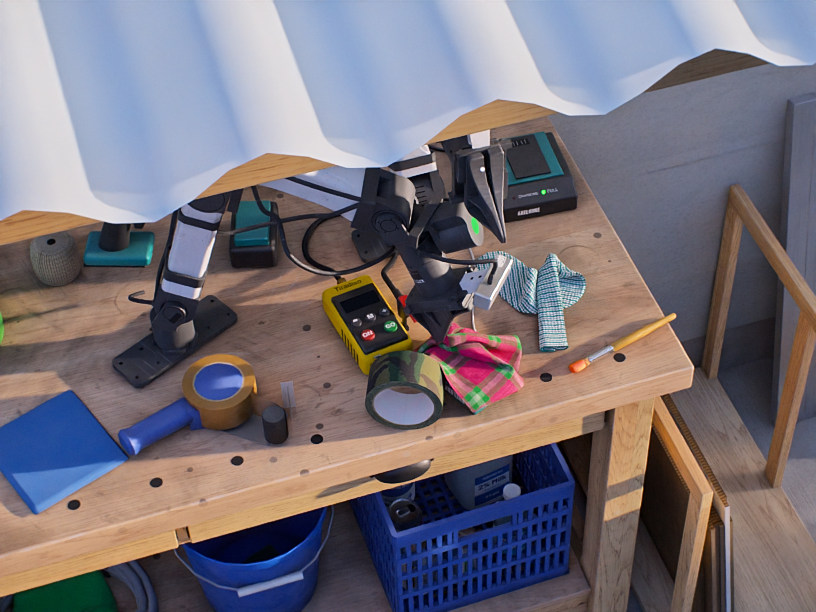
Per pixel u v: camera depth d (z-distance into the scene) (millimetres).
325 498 2561
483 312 2609
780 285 3358
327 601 3020
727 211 3266
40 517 2363
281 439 2428
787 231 3262
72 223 820
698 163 3164
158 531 2392
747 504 3378
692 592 2956
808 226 3272
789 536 3323
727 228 3287
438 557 2864
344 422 2467
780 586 3245
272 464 2417
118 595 3038
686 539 2866
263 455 2429
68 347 2578
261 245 2653
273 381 2523
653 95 2985
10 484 2403
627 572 2996
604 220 2741
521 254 2692
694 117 3066
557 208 2742
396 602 2932
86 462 2421
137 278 2675
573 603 3062
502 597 3018
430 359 2414
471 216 2305
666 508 3081
